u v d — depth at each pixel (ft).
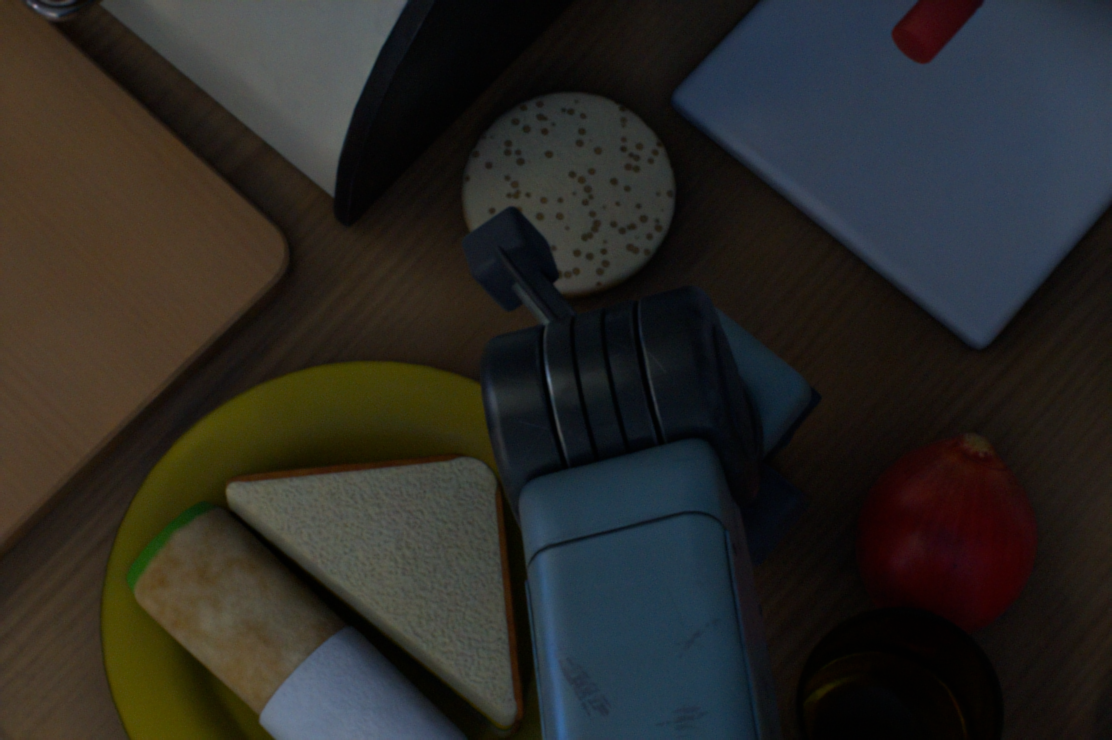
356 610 3.514
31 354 3.686
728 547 2.675
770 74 3.891
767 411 3.202
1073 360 3.825
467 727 3.596
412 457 3.521
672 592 2.628
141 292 3.722
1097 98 3.907
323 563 3.466
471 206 3.794
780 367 3.209
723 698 2.545
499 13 3.711
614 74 3.929
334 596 3.539
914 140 3.870
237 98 3.793
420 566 3.472
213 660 3.467
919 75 3.903
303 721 3.420
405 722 3.417
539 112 3.831
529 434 2.796
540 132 3.822
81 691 3.601
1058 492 3.761
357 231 3.831
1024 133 3.883
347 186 3.716
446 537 3.486
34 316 3.703
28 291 3.714
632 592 2.641
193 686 3.562
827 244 3.862
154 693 3.543
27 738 3.577
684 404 2.770
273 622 3.448
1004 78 3.909
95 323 3.705
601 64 3.933
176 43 3.802
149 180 3.776
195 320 3.713
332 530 3.479
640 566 2.657
